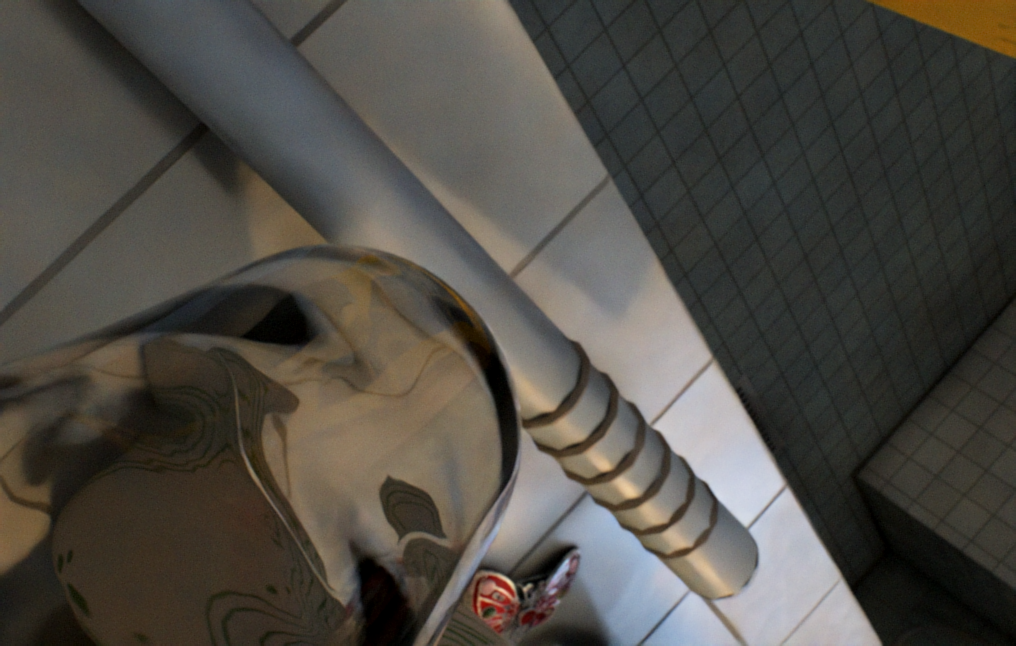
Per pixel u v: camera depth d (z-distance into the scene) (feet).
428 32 0.974
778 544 1.752
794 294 5.326
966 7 1.534
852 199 5.252
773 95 4.601
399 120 0.997
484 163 1.075
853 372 5.966
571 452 1.047
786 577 1.818
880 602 7.055
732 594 1.271
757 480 1.629
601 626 1.563
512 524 1.347
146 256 0.915
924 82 5.166
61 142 0.834
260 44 0.759
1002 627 6.609
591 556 1.472
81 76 0.821
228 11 0.740
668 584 1.616
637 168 4.334
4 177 0.822
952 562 6.339
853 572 7.070
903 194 5.481
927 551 6.567
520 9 3.686
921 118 5.281
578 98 4.002
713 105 4.421
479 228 1.108
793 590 1.853
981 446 6.268
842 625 2.027
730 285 5.006
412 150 1.020
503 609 1.372
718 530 1.192
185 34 0.726
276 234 0.977
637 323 1.314
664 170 4.426
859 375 6.017
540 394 0.992
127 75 0.840
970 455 6.266
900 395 6.383
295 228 0.985
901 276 5.812
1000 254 6.320
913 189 5.512
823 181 5.059
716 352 5.172
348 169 0.819
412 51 0.973
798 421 5.866
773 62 4.511
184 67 0.741
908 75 5.072
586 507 1.418
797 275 5.270
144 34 0.723
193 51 0.733
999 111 5.646
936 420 6.444
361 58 0.948
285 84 0.773
